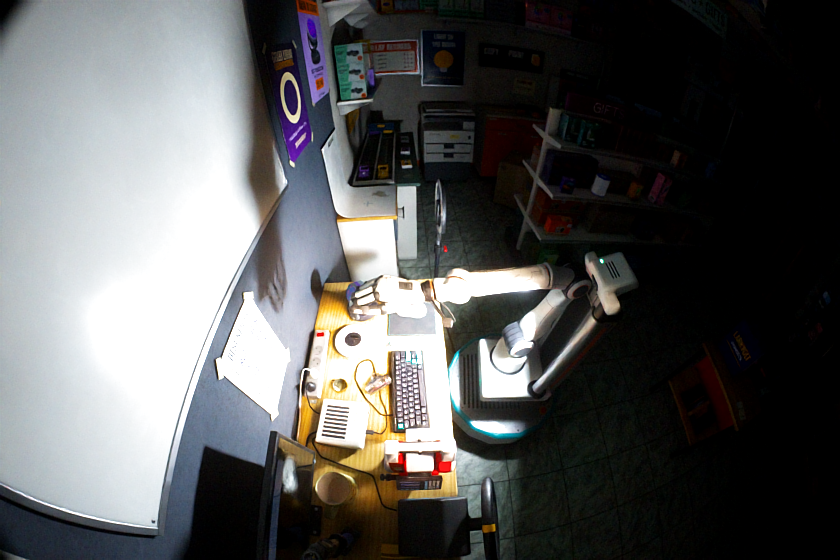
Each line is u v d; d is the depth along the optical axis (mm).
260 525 345
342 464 757
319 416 870
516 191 2775
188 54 305
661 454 1142
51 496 77
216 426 452
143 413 272
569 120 1326
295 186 938
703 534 623
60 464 111
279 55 672
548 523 1050
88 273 206
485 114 2729
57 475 100
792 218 1724
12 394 76
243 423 550
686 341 1654
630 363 1625
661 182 1433
